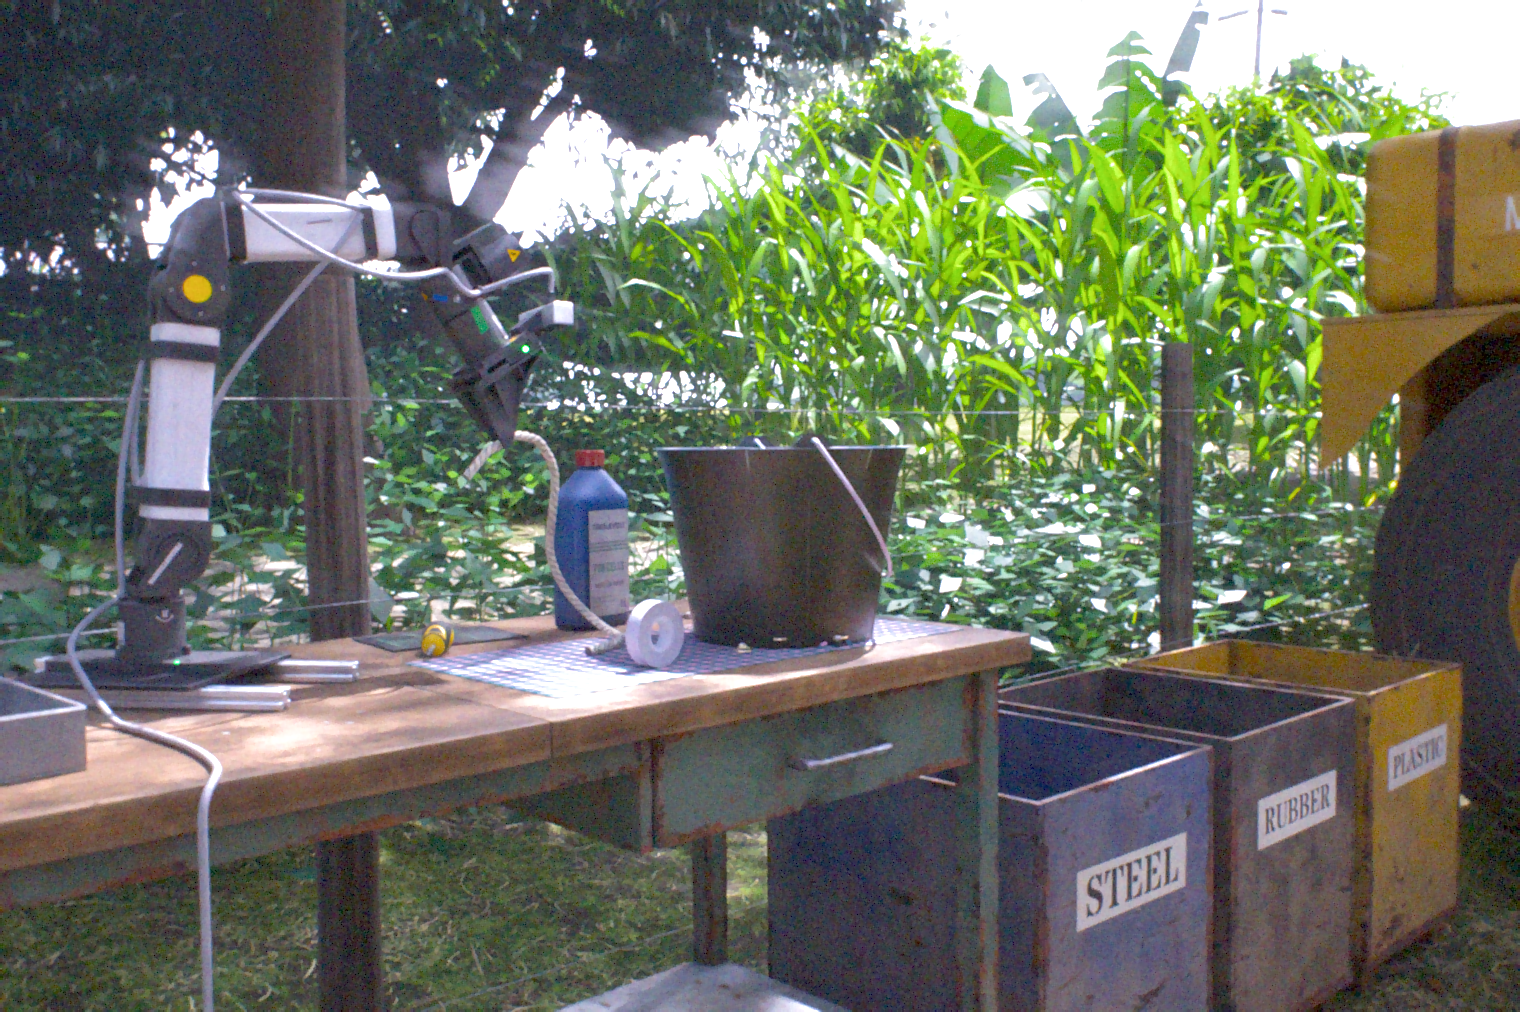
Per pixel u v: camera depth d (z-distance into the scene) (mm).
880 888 2050
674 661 1515
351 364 1861
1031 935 1851
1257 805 2271
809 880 2161
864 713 1546
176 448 1348
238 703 1263
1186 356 3422
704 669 1460
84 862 977
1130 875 1998
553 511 1659
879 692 1563
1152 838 2039
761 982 2025
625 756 1315
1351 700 2522
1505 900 3165
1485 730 3329
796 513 1559
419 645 1643
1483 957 2823
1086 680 2853
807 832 2160
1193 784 2120
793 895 2190
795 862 2183
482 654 1578
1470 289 3312
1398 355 3401
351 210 1436
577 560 1757
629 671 1452
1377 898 2627
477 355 1523
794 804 1472
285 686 1390
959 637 1680
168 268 1318
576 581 1758
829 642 1605
